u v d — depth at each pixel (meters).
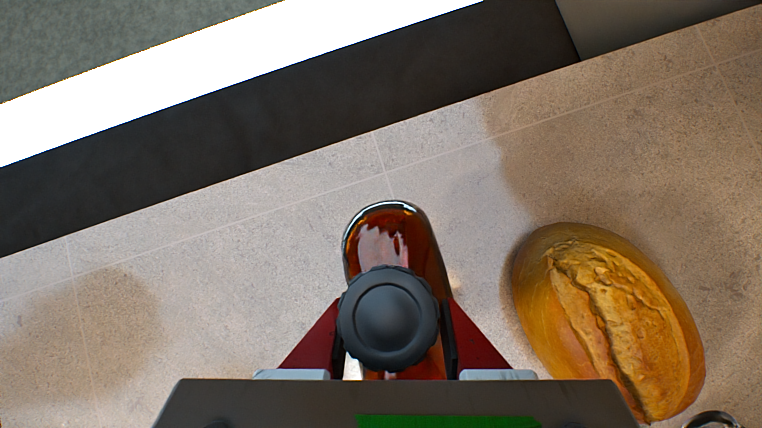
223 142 1.195
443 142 0.351
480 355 0.125
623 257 0.257
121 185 1.203
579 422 0.085
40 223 1.207
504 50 1.164
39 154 1.242
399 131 0.356
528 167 0.342
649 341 0.241
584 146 0.341
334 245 0.346
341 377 0.135
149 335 0.348
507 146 0.346
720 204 0.325
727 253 0.319
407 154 0.353
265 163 1.174
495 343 0.324
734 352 0.308
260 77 1.215
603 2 0.945
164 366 0.343
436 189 0.346
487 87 1.152
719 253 0.319
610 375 0.246
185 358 0.343
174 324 0.348
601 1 0.951
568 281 0.259
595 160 0.338
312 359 0.124
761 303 0.311
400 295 0.127
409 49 1.189
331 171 0.356
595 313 0.251
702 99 0.338
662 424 0.305
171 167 1.197
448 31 1.187
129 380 0.344
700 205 0.326
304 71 1.206
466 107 0.354
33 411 0.347
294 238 0.350
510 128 0.348
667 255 0.323
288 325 0.340
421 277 0.139
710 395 0.305
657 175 0.332
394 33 1.200
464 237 0.338
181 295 0.351
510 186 0.341
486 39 1.173
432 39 1.187
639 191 0.332
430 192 0.346
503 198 0.340
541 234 0.297
